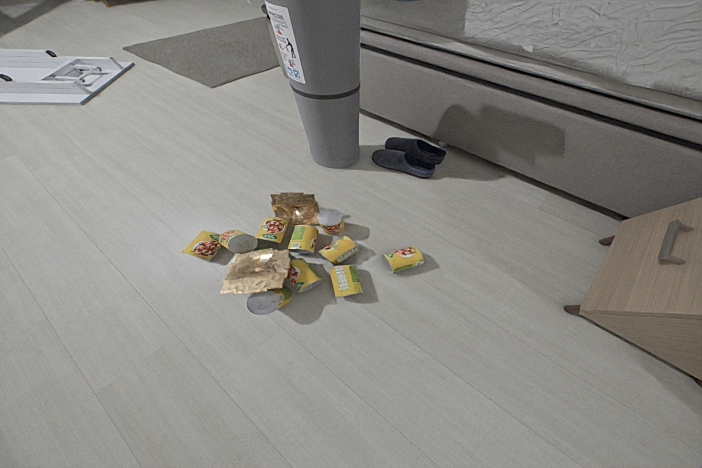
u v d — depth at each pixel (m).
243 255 0.551
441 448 0.432
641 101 0.490
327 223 0.604
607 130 0.552
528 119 0.635
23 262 0.616
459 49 0.612
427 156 0.854
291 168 0.853
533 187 0.832
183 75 1.229
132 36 1.534
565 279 0.632
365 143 0.950
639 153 0.551
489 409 0.467
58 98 1.052
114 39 1.497
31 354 0.498
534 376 0.501
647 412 0.471
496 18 0.508
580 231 0.726
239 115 1.041
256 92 1.161
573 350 0.533
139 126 0.973
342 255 0.590
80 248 0.644
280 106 1.093
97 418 0.442
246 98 1.126
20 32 1.519
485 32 0.540
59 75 1.098
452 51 0.633
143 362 0.496
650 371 0.513
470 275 0.631
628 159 0.573
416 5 0.576
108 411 0.448
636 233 0.556
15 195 0.744
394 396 0.474
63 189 0.764
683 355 0.415
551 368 0.511
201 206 0.740
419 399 0.473
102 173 0.811
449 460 0.423
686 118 0.482
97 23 1.654
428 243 0.685
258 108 1.078
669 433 0.453
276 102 1.113
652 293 0.401
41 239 0.657
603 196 0.685
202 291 0.586
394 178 0.838
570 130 0.597
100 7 1.863
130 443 0.424
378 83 0.835
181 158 0.867
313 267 0.631
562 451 0.434
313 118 0.634
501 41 0.535
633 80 0.460
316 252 0.658
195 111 1.049
